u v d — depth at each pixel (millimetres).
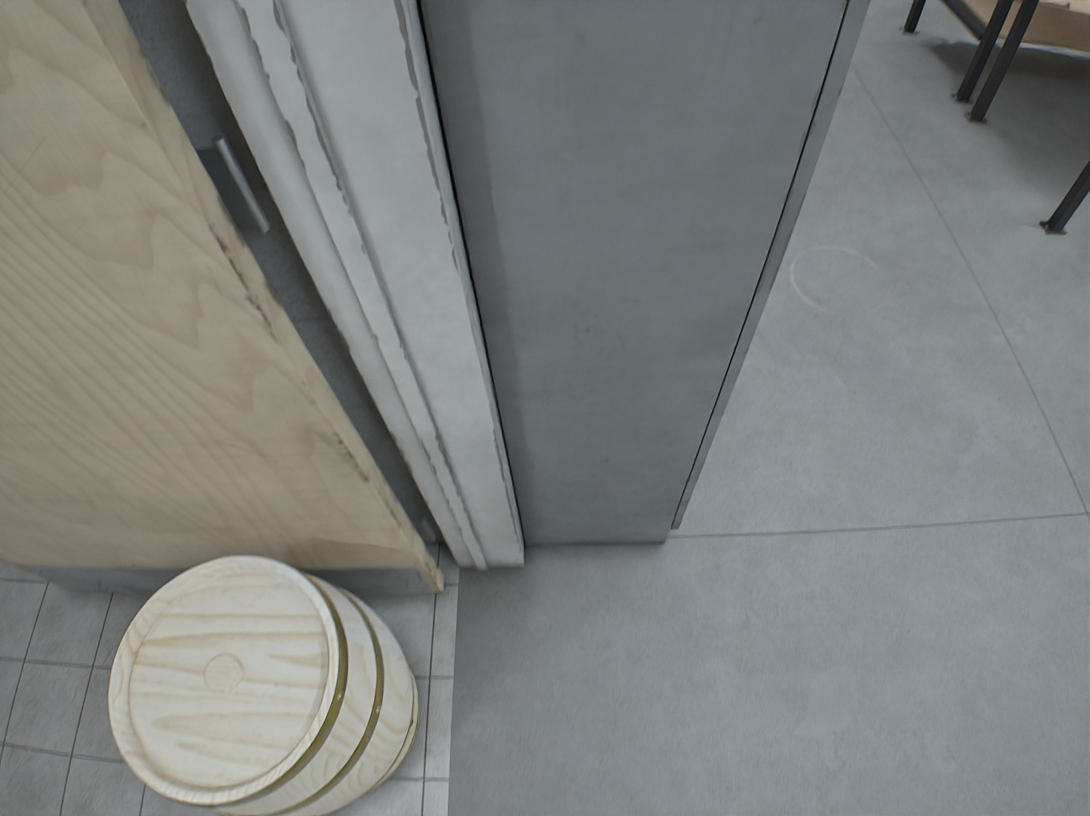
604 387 873
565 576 1395
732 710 1227
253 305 563
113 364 635
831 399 1614
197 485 892
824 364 1675
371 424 981
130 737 785
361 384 885
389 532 1057
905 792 1117
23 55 346
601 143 543
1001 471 1475
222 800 735
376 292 627
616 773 1176
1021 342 1687
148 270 520
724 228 628
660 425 966
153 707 817
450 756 1206
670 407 921
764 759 1173
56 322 573
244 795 739
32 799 1154
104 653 1333
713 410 935
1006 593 1313
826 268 1867
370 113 467
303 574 908
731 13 444
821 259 1889
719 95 503
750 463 1525
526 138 538
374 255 594
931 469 1490
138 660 855
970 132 2239
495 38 462
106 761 1205
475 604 1370
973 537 1389
